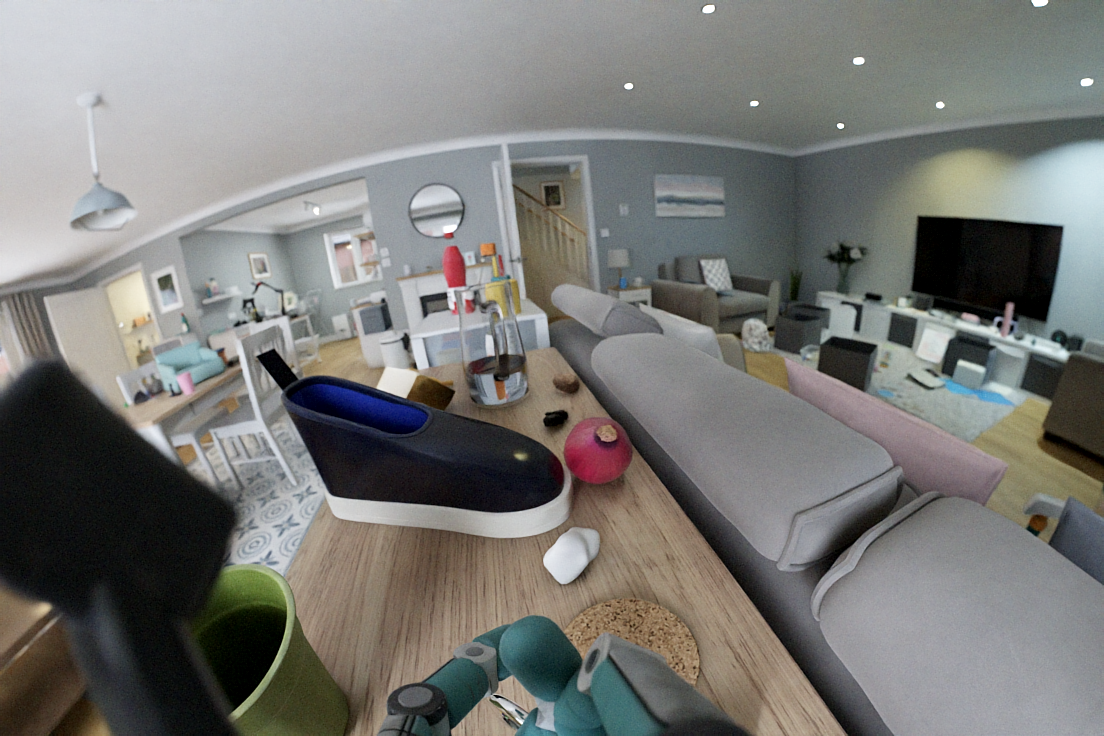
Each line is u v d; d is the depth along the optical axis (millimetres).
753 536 248
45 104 492
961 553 119
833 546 214
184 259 2972
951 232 2059
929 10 680
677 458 366
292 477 1784
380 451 318
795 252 4334
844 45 1221
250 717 92
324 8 904
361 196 4694
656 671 57
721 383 387
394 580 285
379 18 1090
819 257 3927
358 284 6129
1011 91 914
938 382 1876
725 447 299
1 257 1129
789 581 250
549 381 711
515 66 1830
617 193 3696
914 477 335
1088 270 960
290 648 127
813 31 1178
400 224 3426
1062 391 928
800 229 4117
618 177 3627
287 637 124
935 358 2228
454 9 1151
